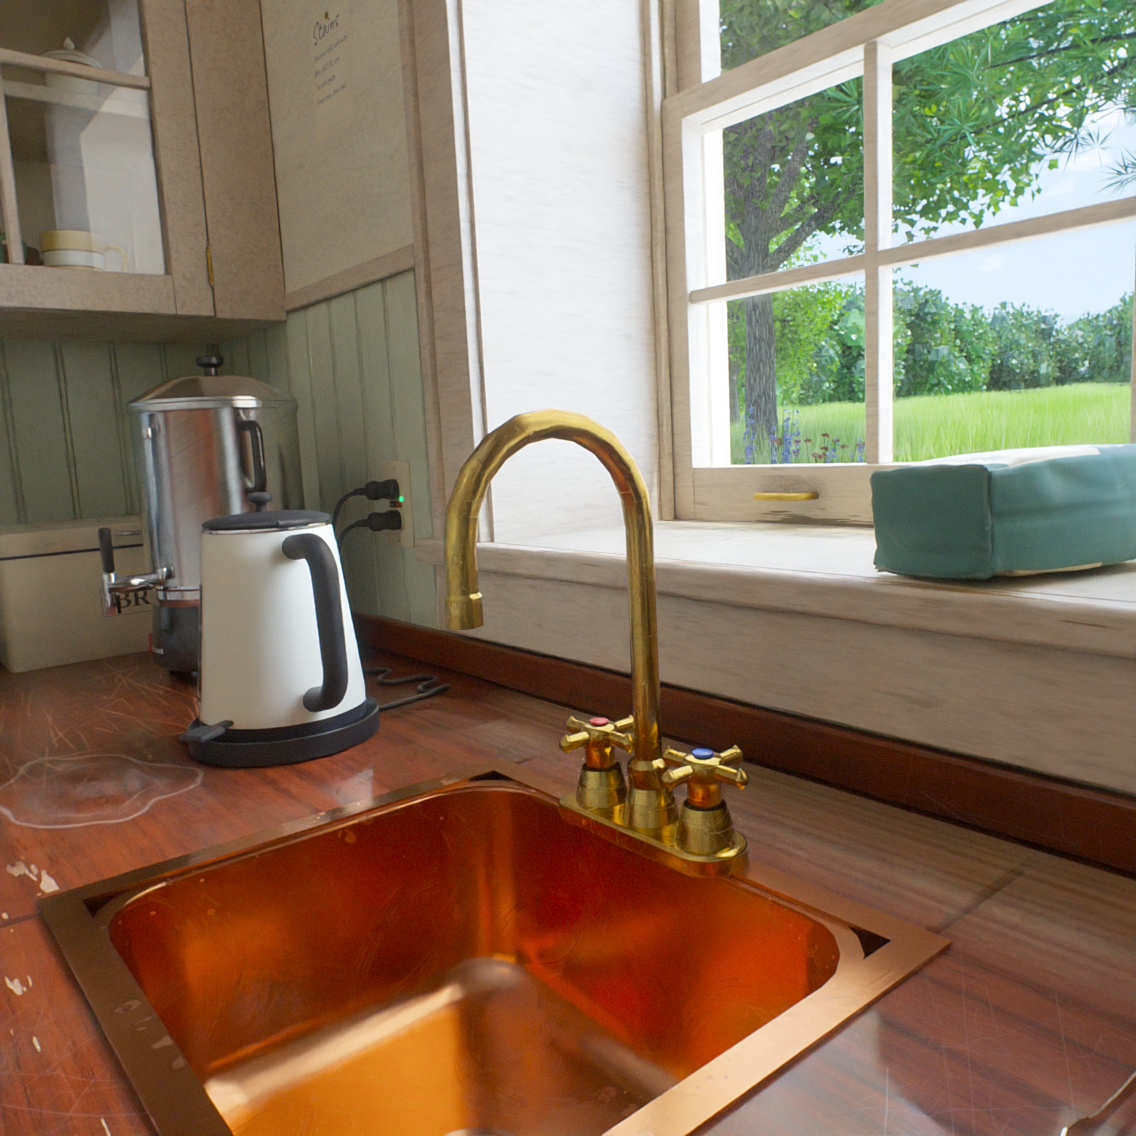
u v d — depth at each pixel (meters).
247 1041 0.652
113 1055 0.435
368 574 1.334
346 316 1.288
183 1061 0.423
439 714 0.965
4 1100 0.407
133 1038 0.442
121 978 0.494
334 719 0.863
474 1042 0.689
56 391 1.528
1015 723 0.604
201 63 1.327
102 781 0.812
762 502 1.125
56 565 1.283
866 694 0.689
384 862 0.720
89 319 1.325
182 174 1.320
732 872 0.580
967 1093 0.384
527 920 0.753
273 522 0.833
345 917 0.699
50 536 1.276
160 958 0.611
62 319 1.312
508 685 1.055
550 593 0.975
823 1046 0.417
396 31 1.100
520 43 1.043
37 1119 0.394
